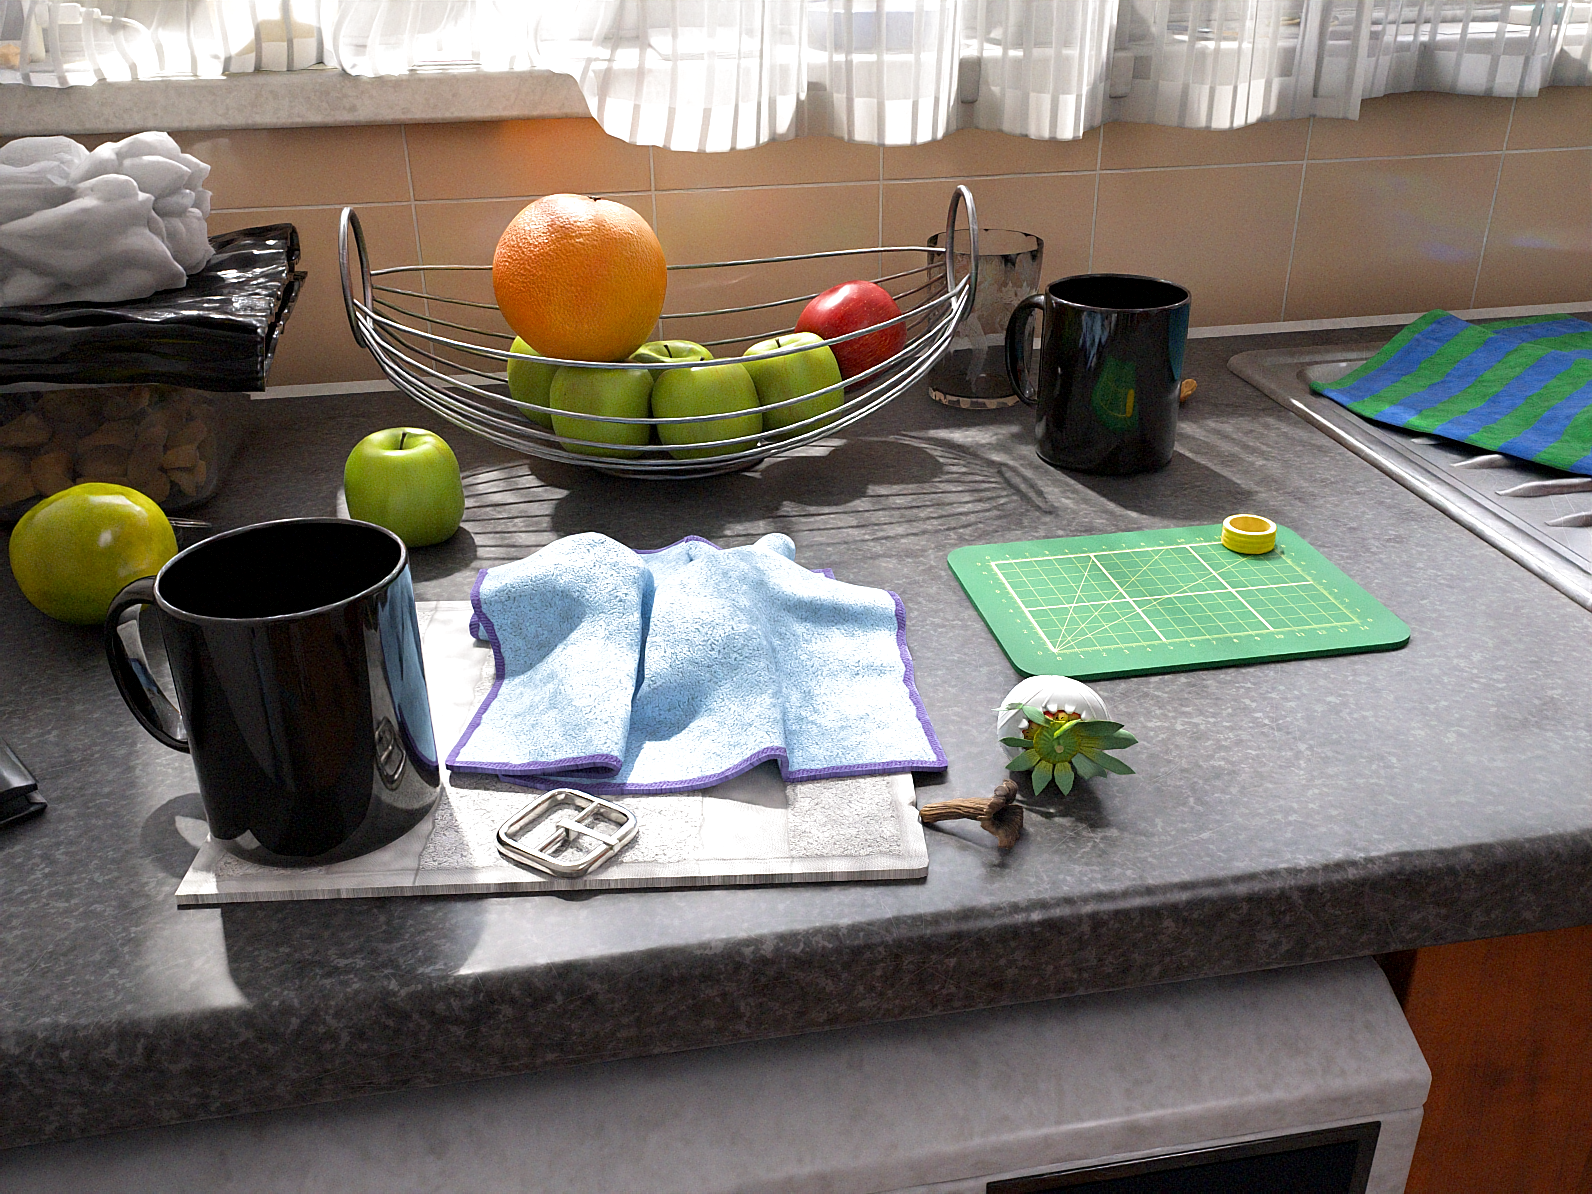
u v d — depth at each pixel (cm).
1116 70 91.4
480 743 53.4
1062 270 99.1
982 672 59.6
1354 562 68.8
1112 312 74.8
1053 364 78.2
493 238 91.2
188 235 74.9
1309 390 91.2
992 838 49.2
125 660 50.6
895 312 80.3
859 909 45.9
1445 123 99.4
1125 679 58.9
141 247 71.9
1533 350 91.7
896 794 50.9
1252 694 57.8
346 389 93.4
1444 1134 58.2
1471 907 49.0
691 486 78.3
